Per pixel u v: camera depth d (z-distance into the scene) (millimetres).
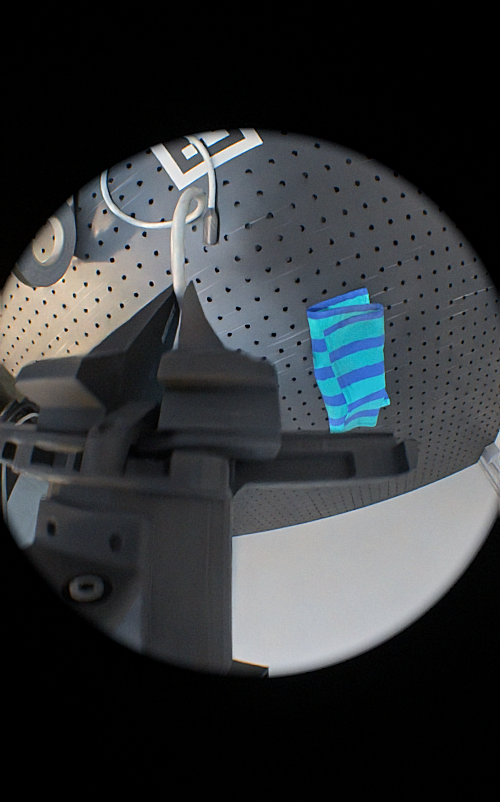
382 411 371
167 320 101
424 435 415
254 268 236
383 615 385
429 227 190
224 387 55
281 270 237
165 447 54
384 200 183
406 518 527
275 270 237
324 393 326
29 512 1449
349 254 222
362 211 191
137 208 188
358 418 375
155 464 62
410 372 320
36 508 1527
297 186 180
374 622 383
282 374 325
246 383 54
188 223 203
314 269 235
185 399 55
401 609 375
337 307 261
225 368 52
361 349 293
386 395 338
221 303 261
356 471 67
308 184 178
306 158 160
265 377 52
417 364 310
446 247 204
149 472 61
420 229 193
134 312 263
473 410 373
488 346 281
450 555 399
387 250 215
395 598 401
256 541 687
